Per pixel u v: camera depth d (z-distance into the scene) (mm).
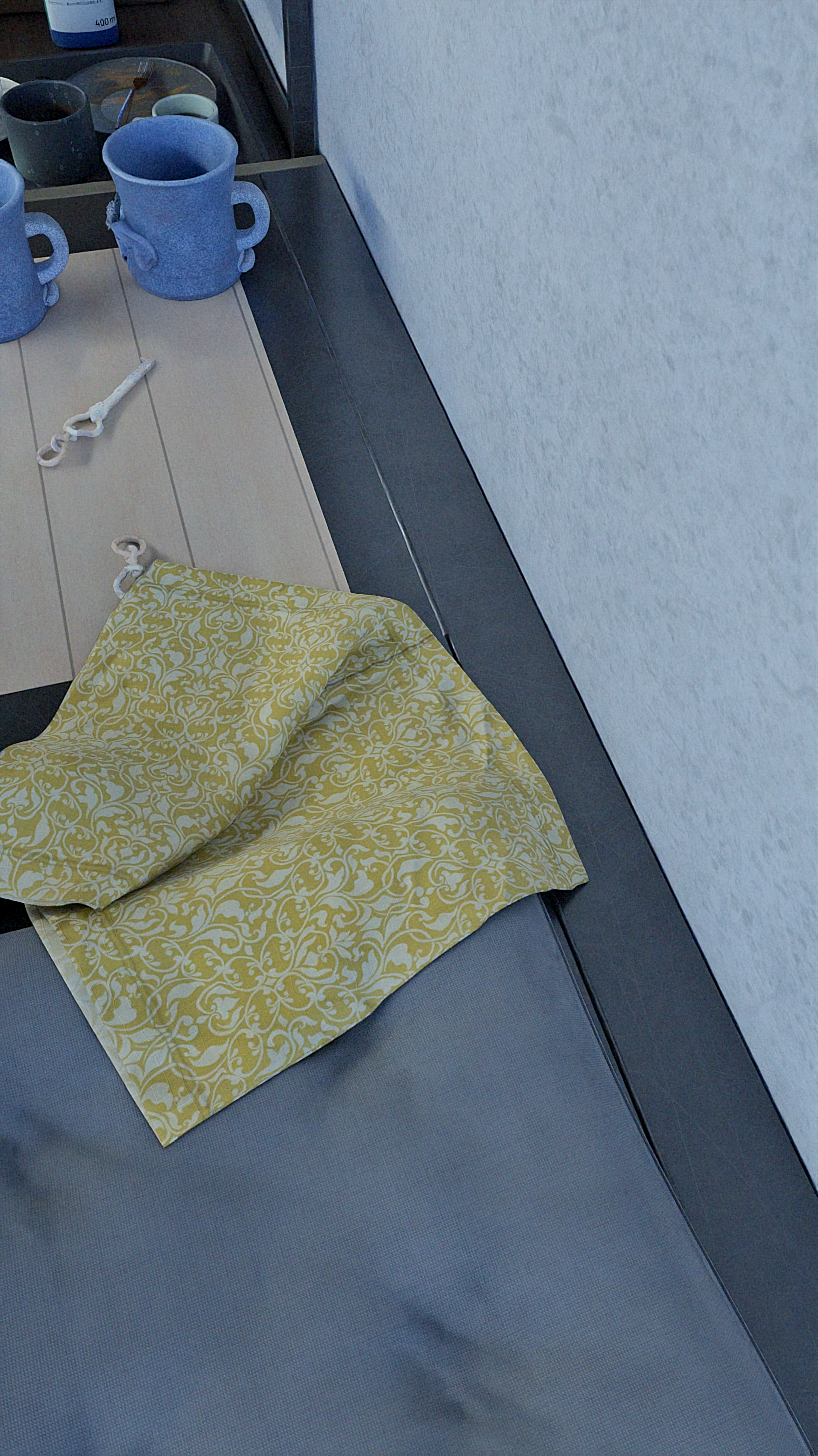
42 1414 440
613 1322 464
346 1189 491
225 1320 460
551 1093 513
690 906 609
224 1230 480
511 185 635
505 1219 485
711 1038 577
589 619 661
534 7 559
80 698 687
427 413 852
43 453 810
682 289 478
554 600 713
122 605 722
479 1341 470
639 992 590
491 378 738
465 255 736
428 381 873
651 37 460
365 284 944
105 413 833
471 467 823
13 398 847
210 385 862
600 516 613
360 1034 546
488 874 575
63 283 931
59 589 739
